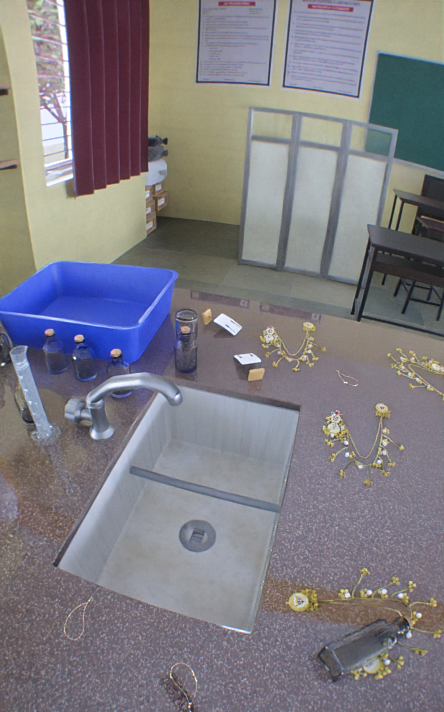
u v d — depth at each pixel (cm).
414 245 228.0
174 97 378.5
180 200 462.3
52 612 41.5
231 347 92.3
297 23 297.1
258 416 83.3
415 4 262.0
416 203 293.9
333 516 57.6
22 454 62.1
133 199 358.6
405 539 54.1
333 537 54.6
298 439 70.5
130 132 299.0
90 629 40.7
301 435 71.3
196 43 330.8
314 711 34.3
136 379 56.8
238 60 335.8
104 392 59.6
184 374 83.2
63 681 34.8
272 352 91.9
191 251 381.0
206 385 81.1
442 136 330.2
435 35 272.7
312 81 334.1
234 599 65.4
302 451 68.2
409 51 287.8
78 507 55.4
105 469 61.9
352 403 79.3
